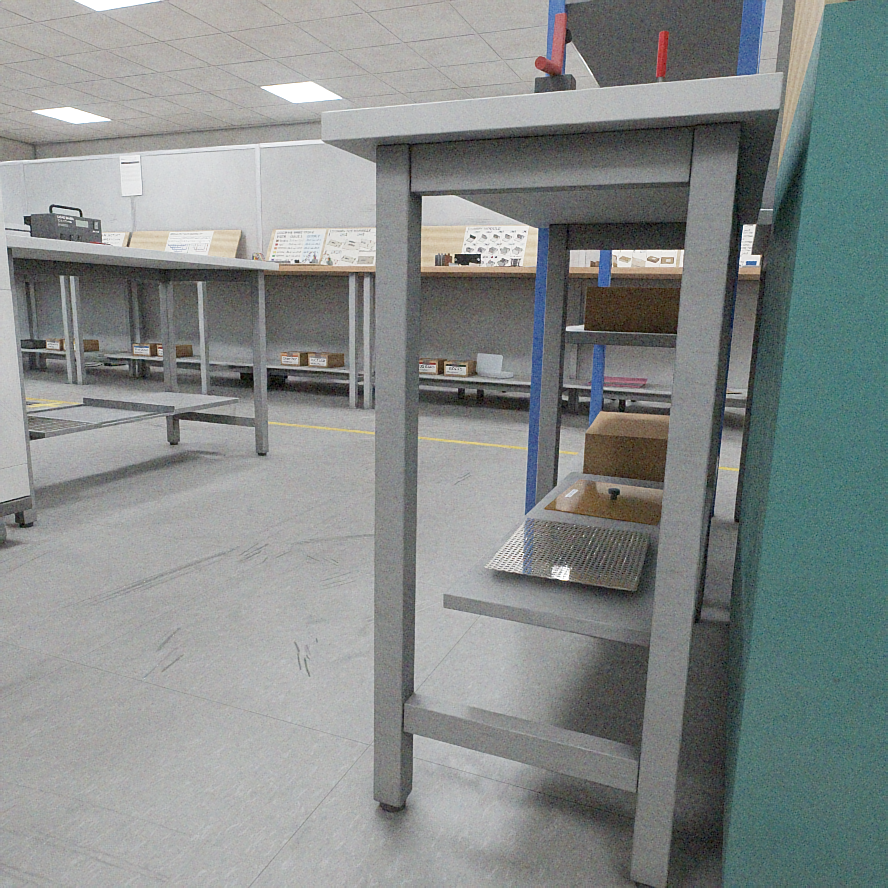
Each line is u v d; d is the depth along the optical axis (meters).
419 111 0.715
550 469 1.562
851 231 0.598
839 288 0.609
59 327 6.141
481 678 1.263
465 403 4.765
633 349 4.372
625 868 0.842
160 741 1.061
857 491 0.631
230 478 2.623
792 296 0.623
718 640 1.431
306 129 7.937
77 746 1.044
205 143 8.463
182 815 0.910
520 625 1.476
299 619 1.478
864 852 0.682
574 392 4.471
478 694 1.210
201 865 0.831
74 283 5.110
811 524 0.649
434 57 5.723
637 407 4.780
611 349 4.422
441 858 0.851
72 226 2.403
